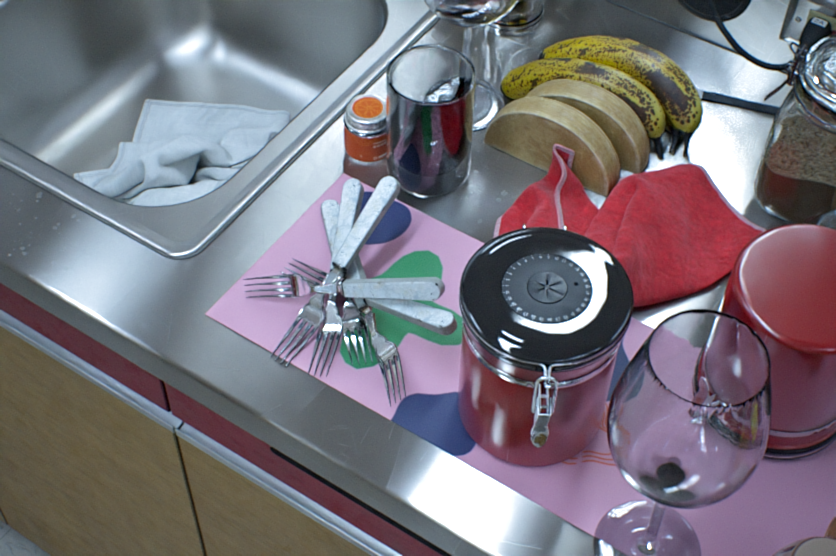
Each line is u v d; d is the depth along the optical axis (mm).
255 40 1580
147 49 1592
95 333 1134
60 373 1320
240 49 1595
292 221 1186
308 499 1199
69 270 1145
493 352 914
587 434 1010
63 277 1140
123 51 1569
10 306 1274
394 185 1111
